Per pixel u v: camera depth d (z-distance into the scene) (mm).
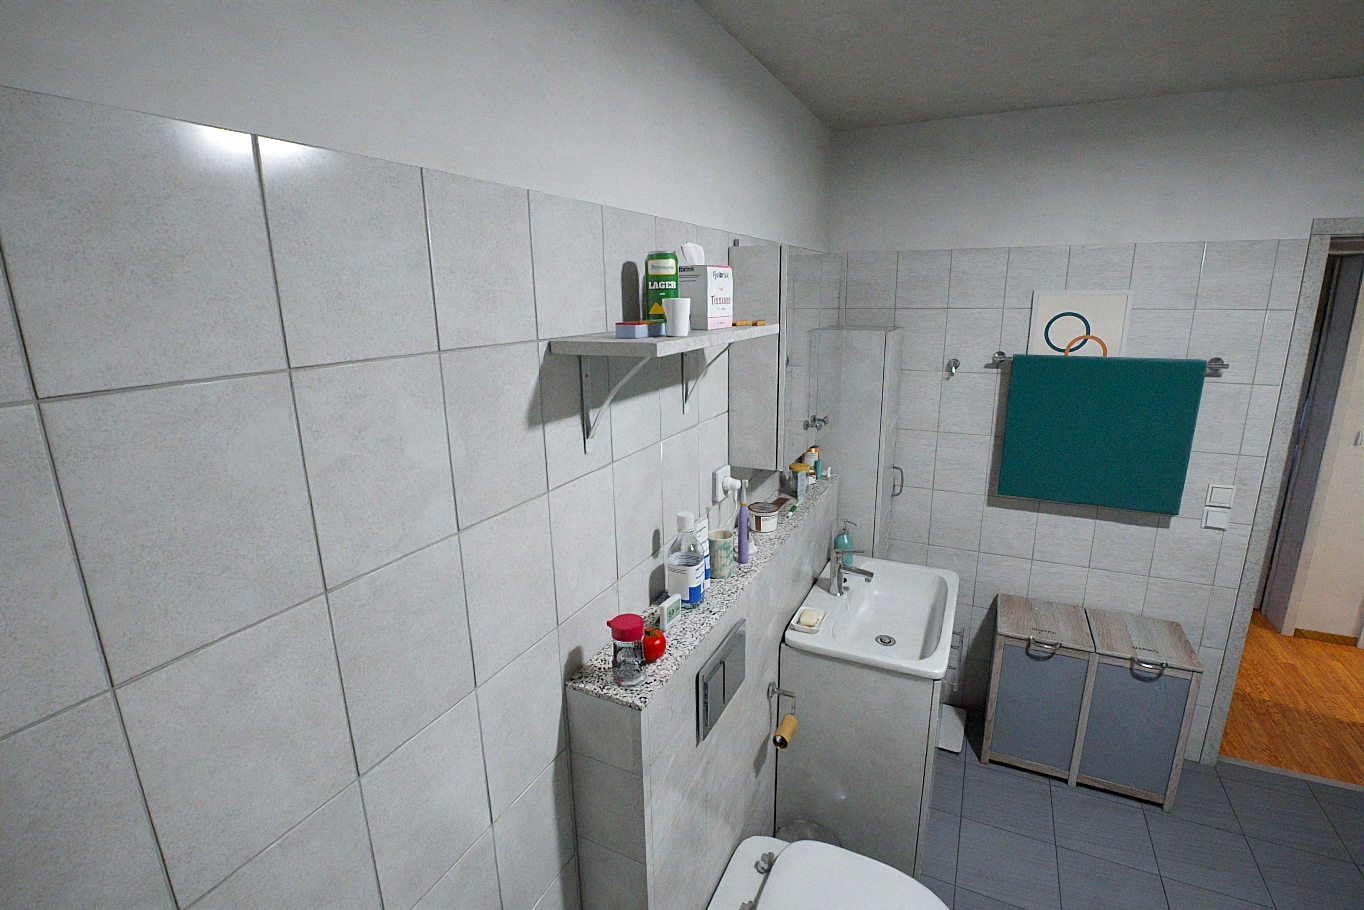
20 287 452
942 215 2426
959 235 2416
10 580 461
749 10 1425
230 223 579
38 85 452
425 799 865
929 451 2638
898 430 2676
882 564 2339
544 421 1030
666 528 1474
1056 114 2193
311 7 630
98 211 489
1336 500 3100
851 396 2366
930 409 2600
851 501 2456
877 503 2413
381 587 770
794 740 1907
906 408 2641
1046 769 2363
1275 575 3440
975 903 1894
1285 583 3318
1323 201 1930
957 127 2337
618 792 1150
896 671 1708
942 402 2573
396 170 735
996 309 2411
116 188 498
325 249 666
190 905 597
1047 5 1399
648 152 1257
